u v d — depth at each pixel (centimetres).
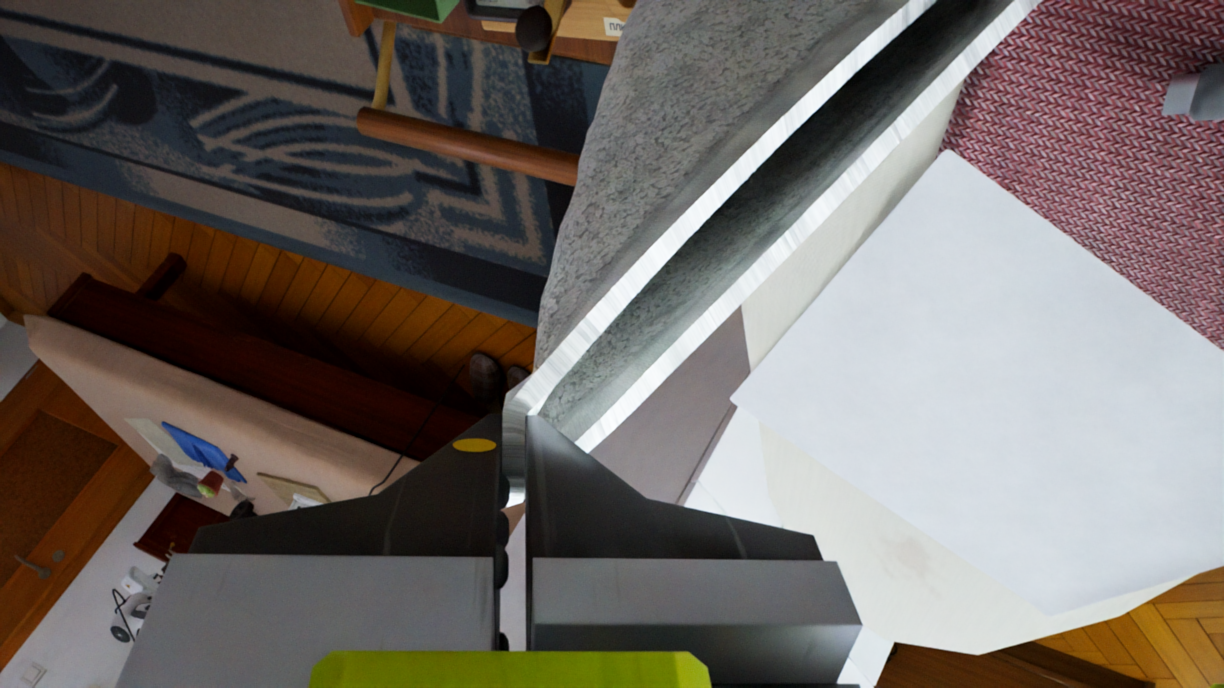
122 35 181.1
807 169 19.5
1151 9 27.1
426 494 11.2
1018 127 32.1
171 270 255.8
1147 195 31.9
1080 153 31.8
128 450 336.7
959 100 32.3
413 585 9.1
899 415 48.1
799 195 18.0
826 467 55.7
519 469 14.0
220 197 216.9
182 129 199.6
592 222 17.2
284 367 227.7
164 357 236.9
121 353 236.9
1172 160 30.5
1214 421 38.7
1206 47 27.3
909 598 64.5
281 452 215.4
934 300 40.4
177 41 174.1
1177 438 40.4
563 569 9.4
